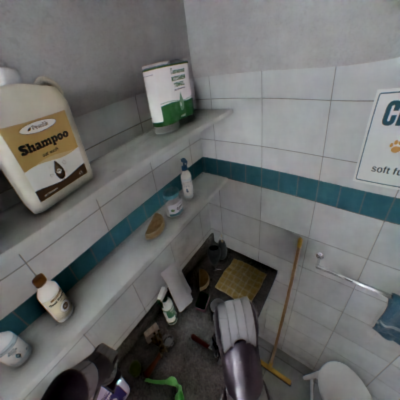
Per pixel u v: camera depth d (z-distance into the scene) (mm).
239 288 1205
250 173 1073
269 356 1656
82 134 634
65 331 571
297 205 972
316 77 674
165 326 1093
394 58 535
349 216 818
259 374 367
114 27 640
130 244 847
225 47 845
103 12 601
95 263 777
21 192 400
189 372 896
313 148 800
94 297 658
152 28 762
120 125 747
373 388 1170
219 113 896
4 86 354
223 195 1281
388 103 580
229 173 1168
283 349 1646
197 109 1057
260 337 1797
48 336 564
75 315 611
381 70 559
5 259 344
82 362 366
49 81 444
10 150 362
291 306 1331
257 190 1094
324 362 1368
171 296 1233
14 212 472
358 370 1183
